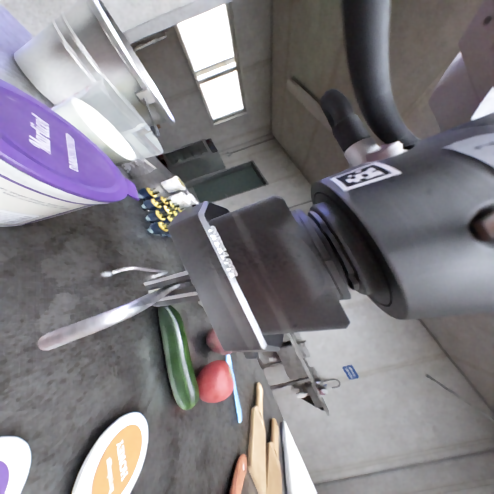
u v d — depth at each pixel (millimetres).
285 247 67
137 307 71
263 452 350
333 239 59
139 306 73
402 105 1386
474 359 1979
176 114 3027
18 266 157
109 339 198
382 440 2198
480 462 1949
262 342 73
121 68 282
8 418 115
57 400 139
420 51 1142
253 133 3910
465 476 1878
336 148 2320
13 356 129
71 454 131
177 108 2936
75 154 149
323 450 2261
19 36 319
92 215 266
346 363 2500
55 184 119
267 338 77
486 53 57
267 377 2610
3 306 137
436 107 81
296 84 2329
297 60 2172
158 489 170
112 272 246
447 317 2032
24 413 121
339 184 53
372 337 2543
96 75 285
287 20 2005
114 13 753
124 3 736
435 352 2372
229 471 261
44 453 121
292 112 2840
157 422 201
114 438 148
